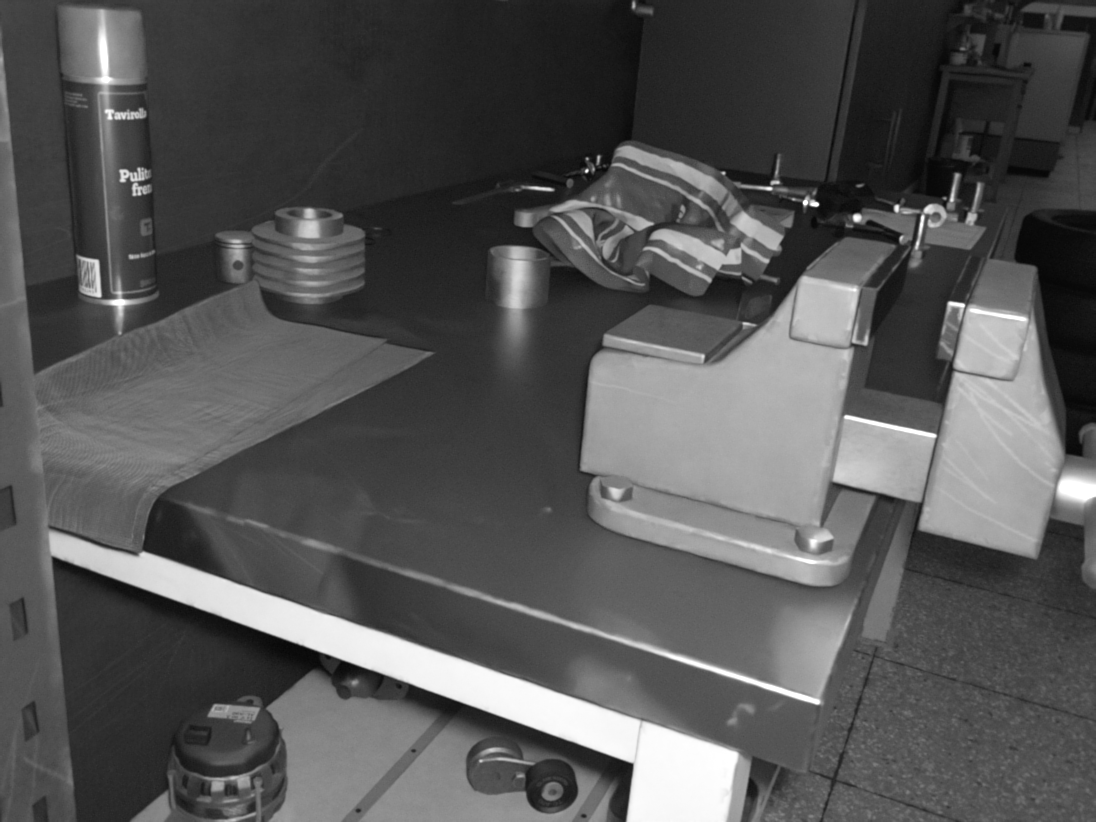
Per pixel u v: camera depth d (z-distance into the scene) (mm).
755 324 833
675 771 533
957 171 7422
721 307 1069
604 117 2160
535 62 1825
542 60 1848
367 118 1413
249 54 1183
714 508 598
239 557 587
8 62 915
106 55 851
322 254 942
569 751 1353
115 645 1194
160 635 1261
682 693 493
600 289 1098
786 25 2072
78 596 1127
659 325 624
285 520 581
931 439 554
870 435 567
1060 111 9055
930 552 2479
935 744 1816
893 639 2106
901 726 1855
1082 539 2605
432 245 1227
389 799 1249
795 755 478
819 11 2040
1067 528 2657
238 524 580
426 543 569
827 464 564
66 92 868
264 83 1215
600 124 2149
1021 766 1778
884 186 2812
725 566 571
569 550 574
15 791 460
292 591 578
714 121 2183
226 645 1384
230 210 1210
